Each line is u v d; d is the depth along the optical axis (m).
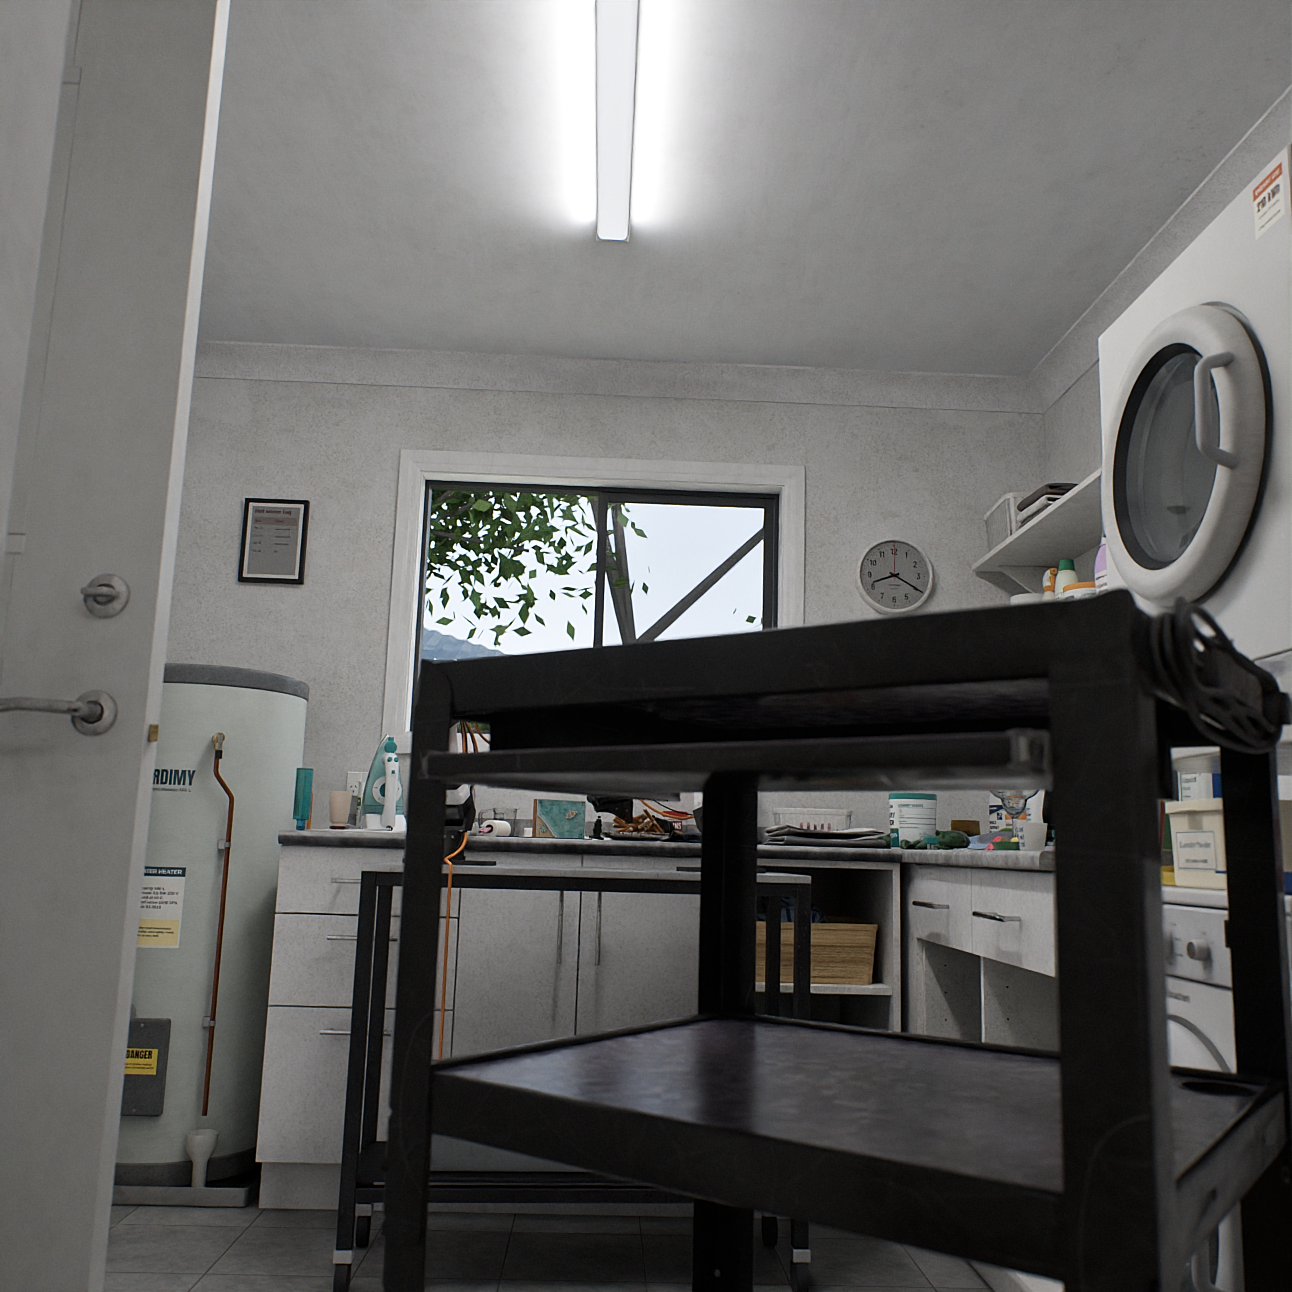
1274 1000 1.169
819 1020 3.509
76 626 1.387
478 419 3.797
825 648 0.886
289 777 3.212
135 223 1.471
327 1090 2.804
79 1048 1.309
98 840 1.346
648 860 2.920
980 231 2.926
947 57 2.294
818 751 0.829
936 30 2.220
